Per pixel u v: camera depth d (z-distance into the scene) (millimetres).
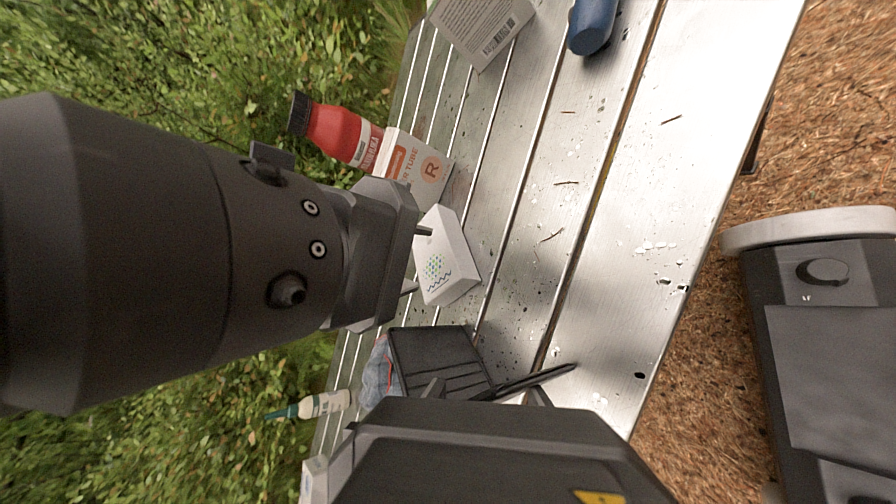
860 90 497
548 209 224
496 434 81
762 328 443
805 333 405
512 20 273
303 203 94
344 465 87
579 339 189
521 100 267
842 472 355
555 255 213
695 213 148
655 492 69
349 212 125
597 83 206
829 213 401
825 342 390
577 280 196
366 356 481
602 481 64
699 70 156
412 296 389
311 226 94
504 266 253
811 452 386
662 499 68
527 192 244
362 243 138
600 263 185
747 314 516
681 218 153
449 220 304
